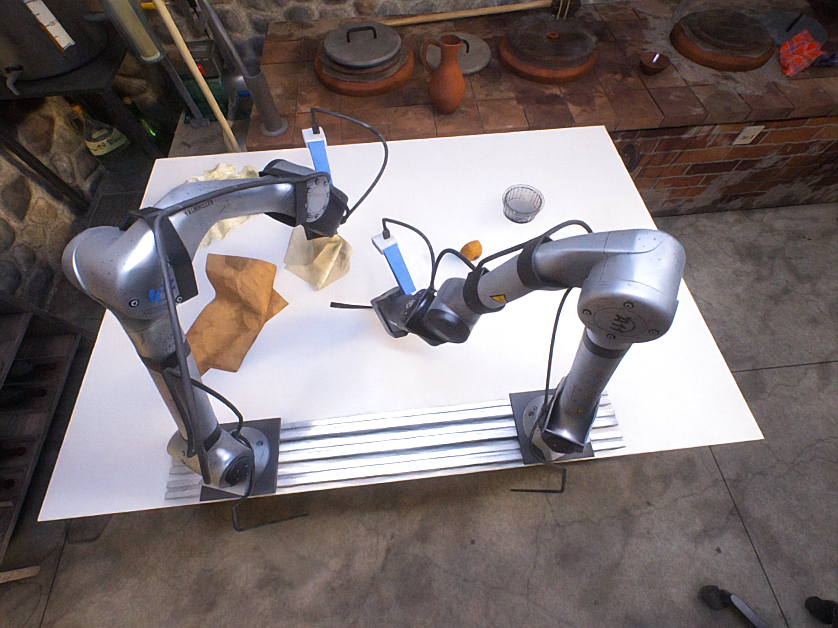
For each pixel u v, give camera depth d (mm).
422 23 1664
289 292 840
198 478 634
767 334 1617
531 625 1161
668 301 248
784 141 1537
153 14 1620
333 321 806
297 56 1549
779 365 1551
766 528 1278
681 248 269
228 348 747
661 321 251
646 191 1734
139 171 1942
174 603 1192
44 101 1774
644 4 1732
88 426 705
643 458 1386
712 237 1866
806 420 1446
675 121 1377
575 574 1222
